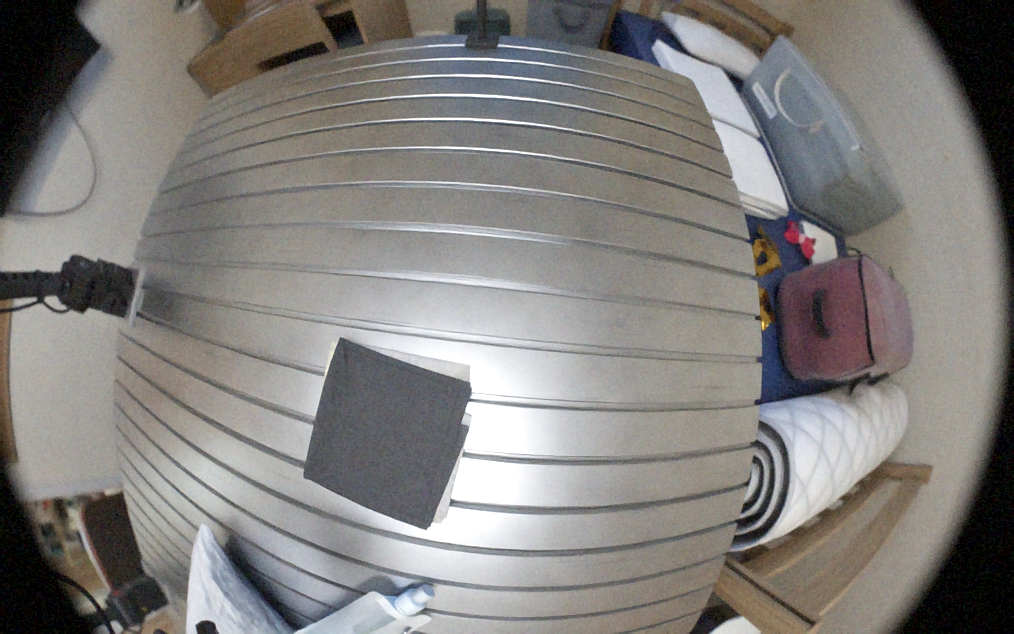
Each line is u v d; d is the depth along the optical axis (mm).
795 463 238
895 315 219
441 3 959
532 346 302
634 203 326
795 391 468
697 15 740
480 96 366
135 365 268
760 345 289
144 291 300
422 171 332
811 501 208
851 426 242
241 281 303
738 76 673
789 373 479
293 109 372
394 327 305
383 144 343
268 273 305
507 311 297
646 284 304
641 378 283
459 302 298
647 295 301
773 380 477
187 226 326
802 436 260
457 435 262
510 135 345
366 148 343
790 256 545
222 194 336
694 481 256
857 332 257
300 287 301
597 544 243
